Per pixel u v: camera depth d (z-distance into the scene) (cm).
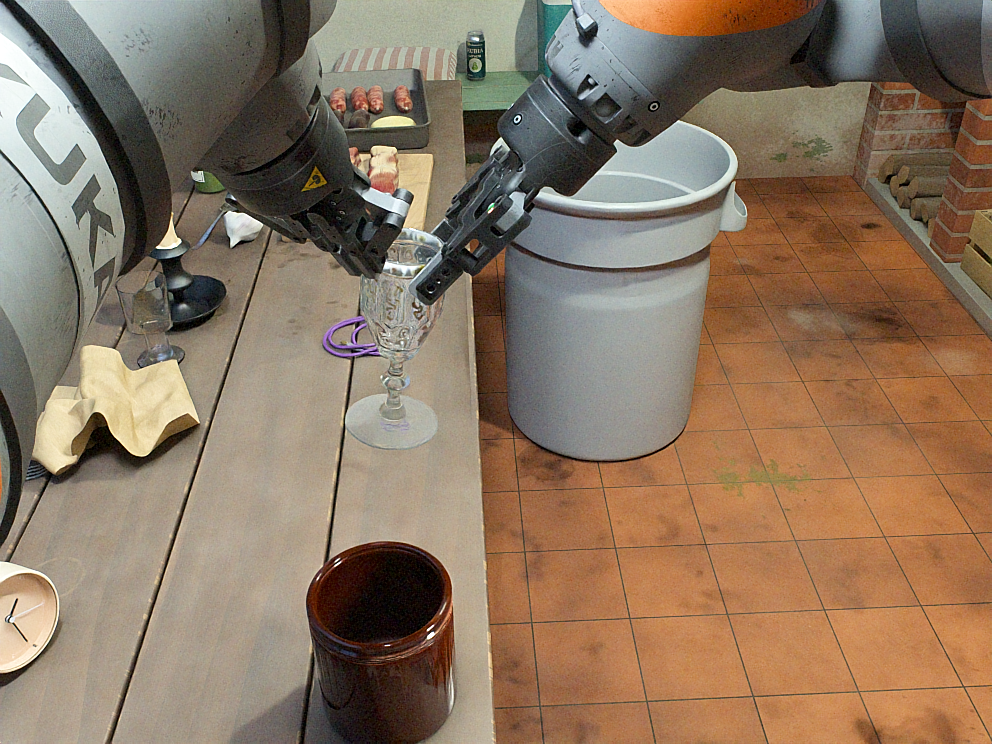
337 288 160.8
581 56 62.8
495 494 232.1
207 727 92.5
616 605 203.3
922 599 203.5
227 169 49.9
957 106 353.0
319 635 84.6
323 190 55.3
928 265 321.0
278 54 36.9
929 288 308.7
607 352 221.4
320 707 94.1
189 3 31.4
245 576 108.3
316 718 93.1
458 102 233.5
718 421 254.0
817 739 176.7
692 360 236.6
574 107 65.1
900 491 230.9
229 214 172.5
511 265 227.8
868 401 260.2
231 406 134.4
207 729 92.3
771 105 364.4
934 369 272.0
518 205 64.7
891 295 305.5
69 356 28.0
